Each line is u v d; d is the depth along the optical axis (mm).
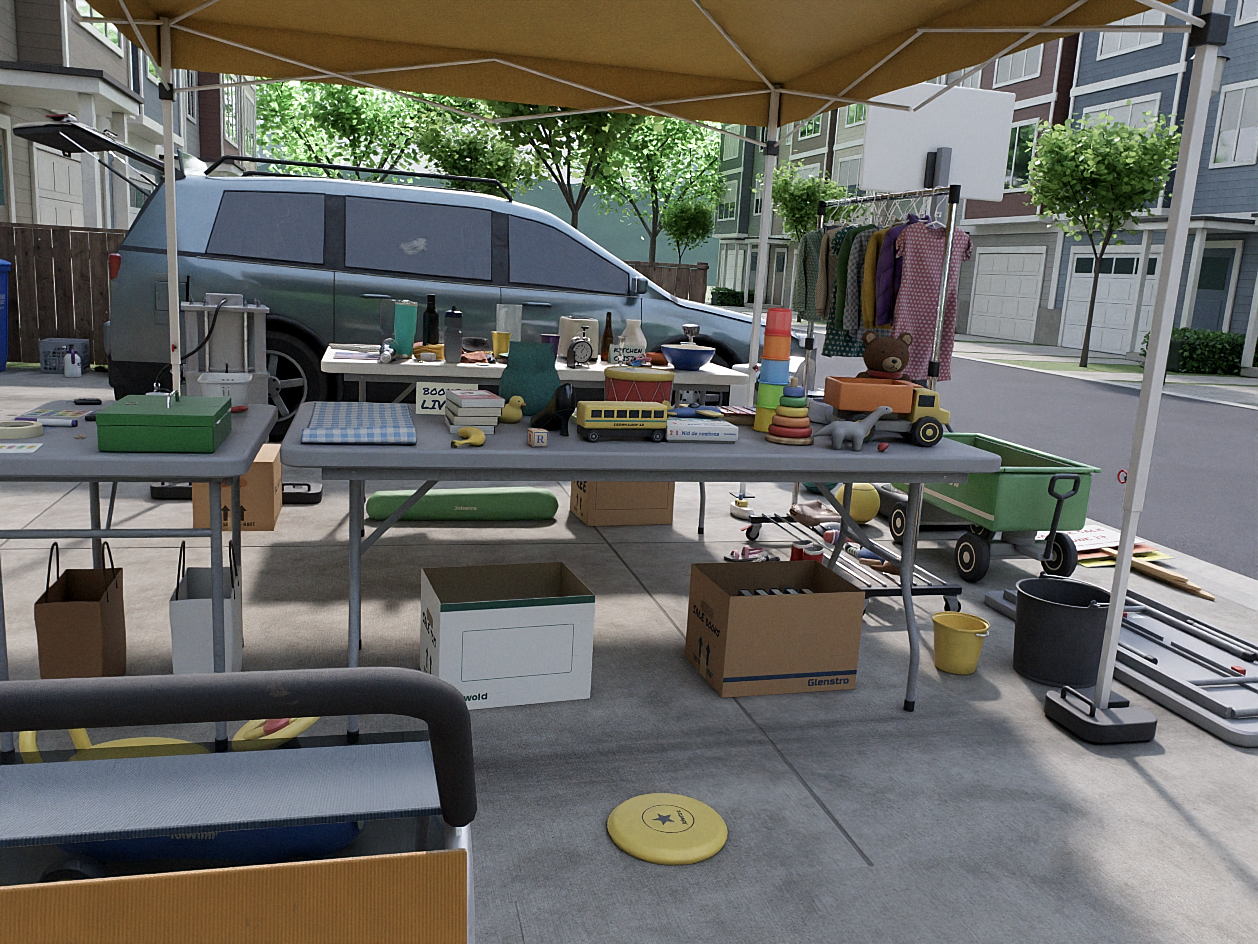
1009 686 3053
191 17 4408
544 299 6465
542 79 4831
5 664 2225
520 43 4634
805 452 2552
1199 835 2258
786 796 2326
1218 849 2204
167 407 2246
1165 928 1915
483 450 2326
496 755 2438
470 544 4247
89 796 713
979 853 2137
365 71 4608
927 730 2716
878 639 3391
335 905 593
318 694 504
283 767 804
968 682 3065
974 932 1870
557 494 5262
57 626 2451
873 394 2706
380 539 4234
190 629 2529
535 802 2236
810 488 5630
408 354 4317
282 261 6072
